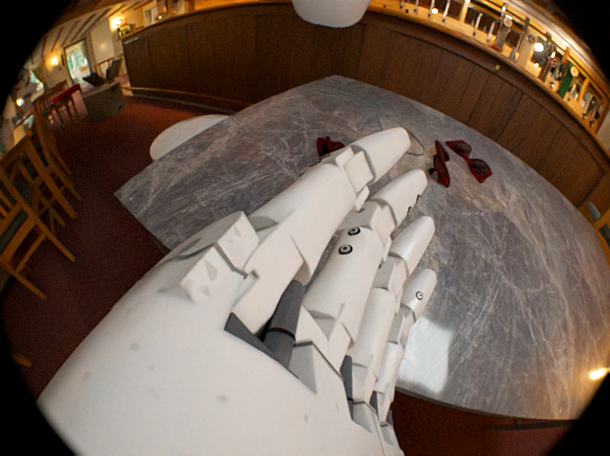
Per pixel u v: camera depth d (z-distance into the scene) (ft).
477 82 2.960
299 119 1.354
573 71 1.546
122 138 5.231
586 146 1.936
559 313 0.613
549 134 2.559
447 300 0.661
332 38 3.746
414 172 0.265
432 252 0.788
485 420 1.763
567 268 0.822
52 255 2.462
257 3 3.344
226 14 3.943
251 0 3.308
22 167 1.489
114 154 4.667
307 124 1.316
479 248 0.831
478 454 1.378
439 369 0.507
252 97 5.817
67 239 2.788
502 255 0.822
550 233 1.020
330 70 4.360
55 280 2.204
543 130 2.616
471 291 0.688
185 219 0.753
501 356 0.517
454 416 1.909
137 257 2.948
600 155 1.703
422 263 0.750
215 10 4.007
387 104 1.814
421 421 1.923
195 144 1.073
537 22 2.536
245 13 3.810
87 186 3.777
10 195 2.329
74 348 1.694
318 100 1.638
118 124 5.919
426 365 0.517
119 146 4.932
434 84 3.503
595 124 3.064
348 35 3.557
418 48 3.127
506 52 4.390
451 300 0.661
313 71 4.549
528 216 1.083
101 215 3.325
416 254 0.248
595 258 0.963
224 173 0.936
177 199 0.810
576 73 1.506
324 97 1.708
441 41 2.750
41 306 1.779
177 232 0.712
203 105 6.798
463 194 1.074
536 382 0.416
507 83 2.573
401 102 1.986
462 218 0.941
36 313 1.641
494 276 0.740
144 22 11.428
